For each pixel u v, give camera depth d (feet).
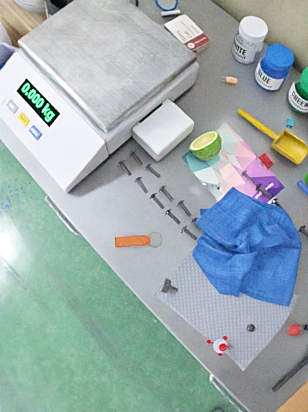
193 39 2.699
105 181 2.508
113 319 5.043
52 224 5.387
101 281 5.178
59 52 2.382
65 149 2.389
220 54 2.779
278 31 2.703
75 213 2.451
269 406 2.127
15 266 5.225
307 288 2.321
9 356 4.889
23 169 5.609
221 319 2.273
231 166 2.534
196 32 2.717
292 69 2.752
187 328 2.262
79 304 5.093
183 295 2.313
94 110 2.264
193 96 2.678
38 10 4.224
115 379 4.828
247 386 2.164
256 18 2.499
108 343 4.957
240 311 2.285
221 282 2.289
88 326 5.015
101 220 2.439
